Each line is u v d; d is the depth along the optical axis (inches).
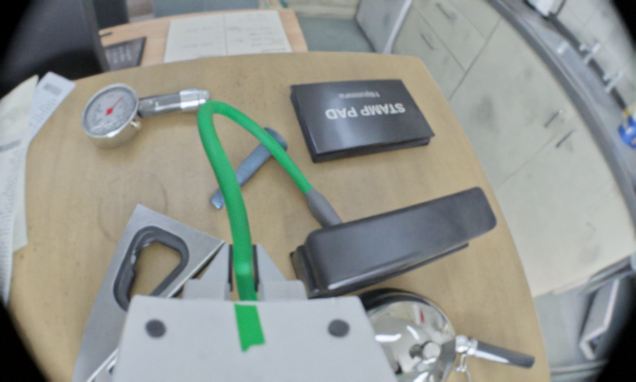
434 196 9.37
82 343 4.48
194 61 10.39
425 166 9.91
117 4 26.34
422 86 12.14
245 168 7.94
